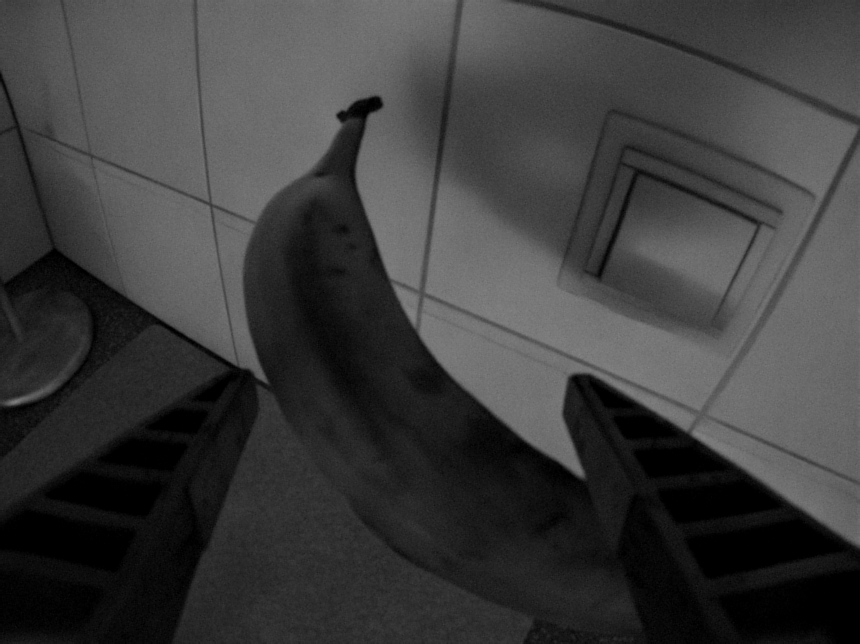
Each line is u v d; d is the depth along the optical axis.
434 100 0.214
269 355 0.114
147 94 0.292
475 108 0.208
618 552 0.088
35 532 0.069
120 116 0.318
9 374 0.364
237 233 0.325
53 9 0.289
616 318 0.234
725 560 0.074
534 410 0.291
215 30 0.241
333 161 0.136
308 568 0.311
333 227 0.123
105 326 0.437
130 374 0.401
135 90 0.296
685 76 0.162
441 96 0.212
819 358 0.192
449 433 0.107
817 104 0.144
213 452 0.093
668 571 0.068
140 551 0.064
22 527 0.067
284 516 0.335
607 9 0.162
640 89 0.173
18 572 0.056
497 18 0.182
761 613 0.062
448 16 0.189
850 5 0.124
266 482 0.352
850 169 0.149
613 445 0.096
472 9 0.184
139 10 0.255
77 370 0.393
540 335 0.260
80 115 0.342
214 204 0.320
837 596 0.063
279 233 0.119
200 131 0.289
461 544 0.101
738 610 0.061
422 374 0.113
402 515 0.103
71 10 0.281
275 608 0.288
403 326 0.118
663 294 0.199
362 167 0.251
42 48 0.320
